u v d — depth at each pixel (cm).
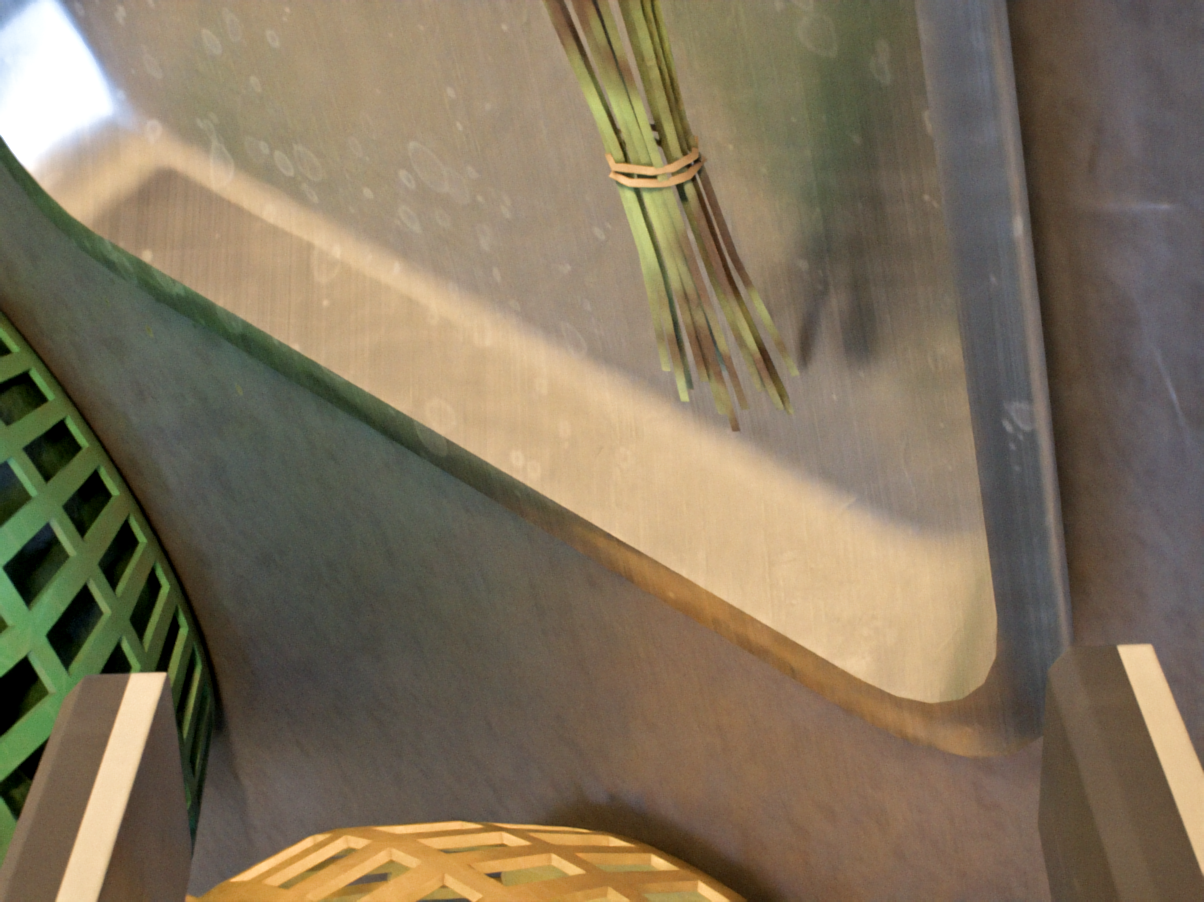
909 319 37.2
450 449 45.6
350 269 48.1
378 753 63.3
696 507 42.5
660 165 36.1
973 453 38.0
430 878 49.7
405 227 46.6
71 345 62.4
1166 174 31.8
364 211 47.4
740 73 36.7
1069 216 33.5
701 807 51.8
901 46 33.9
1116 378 34.7
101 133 52.0
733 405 42.0
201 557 64.3
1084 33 31.4
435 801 62.3
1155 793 21.8
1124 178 32.4
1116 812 21.7
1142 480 35.6
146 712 23.5
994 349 32.7
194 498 62.3
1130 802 21.7
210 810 76.2
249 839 75.1
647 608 48.5
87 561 61.7
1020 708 37.1
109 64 51.6
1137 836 21.2
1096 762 22.5
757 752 48.7
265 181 49.5
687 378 40.5
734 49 36.5
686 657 48.5
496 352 45.7
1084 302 34.3
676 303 41.5
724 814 51.2
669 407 43.3
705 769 50.7
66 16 51.4
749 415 41.9
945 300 36.4
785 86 36.2
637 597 48.6
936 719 38.9
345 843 52.6
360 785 65.5
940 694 38.6
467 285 46.2
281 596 61.9
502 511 50.6
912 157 35.0
